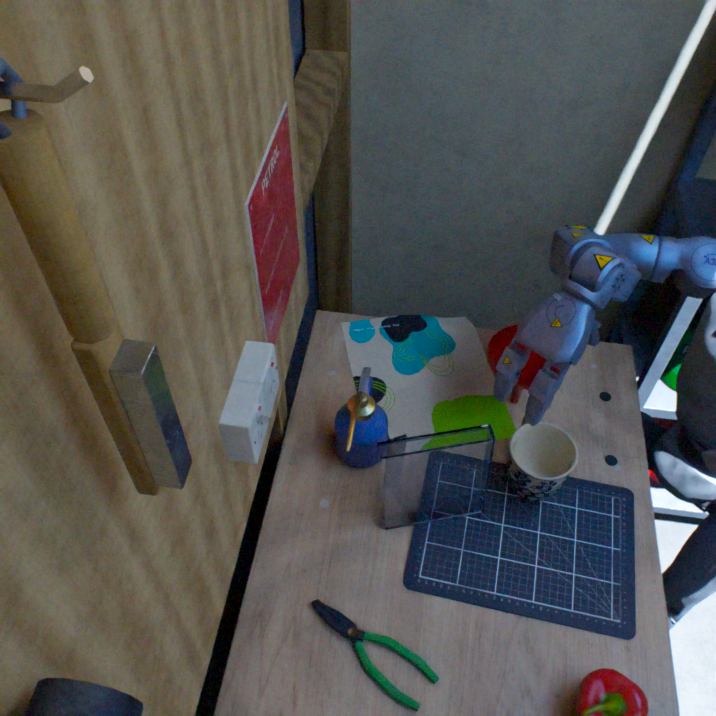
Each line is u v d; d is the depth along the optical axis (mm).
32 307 362
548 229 1605
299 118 1165
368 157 1527
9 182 270
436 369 1169
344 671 867
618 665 874
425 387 1144
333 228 1636
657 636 897
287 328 1035
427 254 1715
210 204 623
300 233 1050
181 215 556
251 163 740
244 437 743
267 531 984
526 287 1751
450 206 1596
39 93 249
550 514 1000
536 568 949
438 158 1504
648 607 920
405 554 964
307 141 1124
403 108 1426
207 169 604
